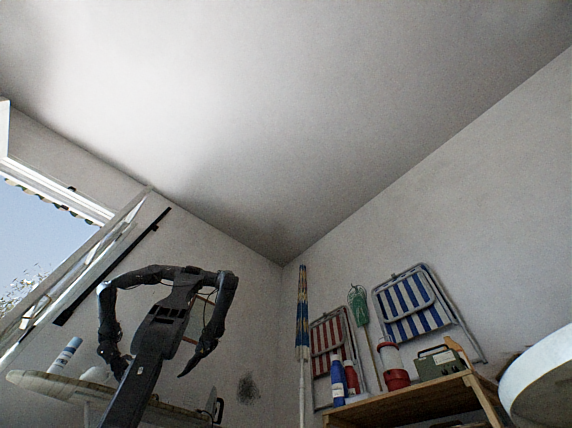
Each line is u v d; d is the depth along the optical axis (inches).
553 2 64.32
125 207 67.23
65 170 85.37
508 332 45.26
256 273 114.93
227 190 103.79
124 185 97.76
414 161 91.98
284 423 72.95
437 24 68.17
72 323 60.53
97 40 74.50
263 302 106.13
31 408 48.31
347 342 69.59
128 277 55.31
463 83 76.22
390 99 79.94
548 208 51.41
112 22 71.69
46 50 76.76
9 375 42.84
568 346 16.41
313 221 111.20
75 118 88.97
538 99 67.86
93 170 92.81
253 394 78.19
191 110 85.22
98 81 81.27
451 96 78.52
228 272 55.40
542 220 51.03
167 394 63.80
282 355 90.99
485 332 47.91
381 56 73.20
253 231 116.60
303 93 80.22
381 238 85.12
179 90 81.62
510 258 51.66
